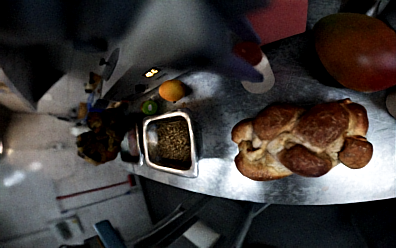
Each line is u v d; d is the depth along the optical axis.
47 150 0.975
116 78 0.278
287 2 0.065
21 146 0.705
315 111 0.110
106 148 0.351
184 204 0.707
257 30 0.113
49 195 0.810
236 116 0.228
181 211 0.646
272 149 0.145
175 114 0.233
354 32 0.051
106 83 0.344
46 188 0.815
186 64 0.061
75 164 1.241
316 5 0.111
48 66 0.369
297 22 0.090
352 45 0.059
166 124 0.305
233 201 0.854
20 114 0.735
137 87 0.315
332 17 0.065
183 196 1.482
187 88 0.303
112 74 0.310
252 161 0.164
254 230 0.888
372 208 0.255
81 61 0.441
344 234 0.374
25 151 0.735
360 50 0.054
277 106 0.142
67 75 0.508
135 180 1.947
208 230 0.548
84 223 0.987
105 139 0.346
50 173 0.927
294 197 0.153
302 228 0.628
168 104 0.342
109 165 1.656
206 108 0.268
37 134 0.901
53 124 1.097
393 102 0.061
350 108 0.090
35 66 0.258
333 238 0.419
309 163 0.101
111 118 0.403
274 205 0.837
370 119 0.092
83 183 1.244
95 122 0.339
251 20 0.097
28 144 0.784
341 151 0.093
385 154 0.072
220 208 0.746
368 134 0.094
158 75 0.285
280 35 0.119
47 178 0.873
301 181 0.152
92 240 0.175
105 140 0.345
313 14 0.121
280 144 0.137
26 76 0.211
